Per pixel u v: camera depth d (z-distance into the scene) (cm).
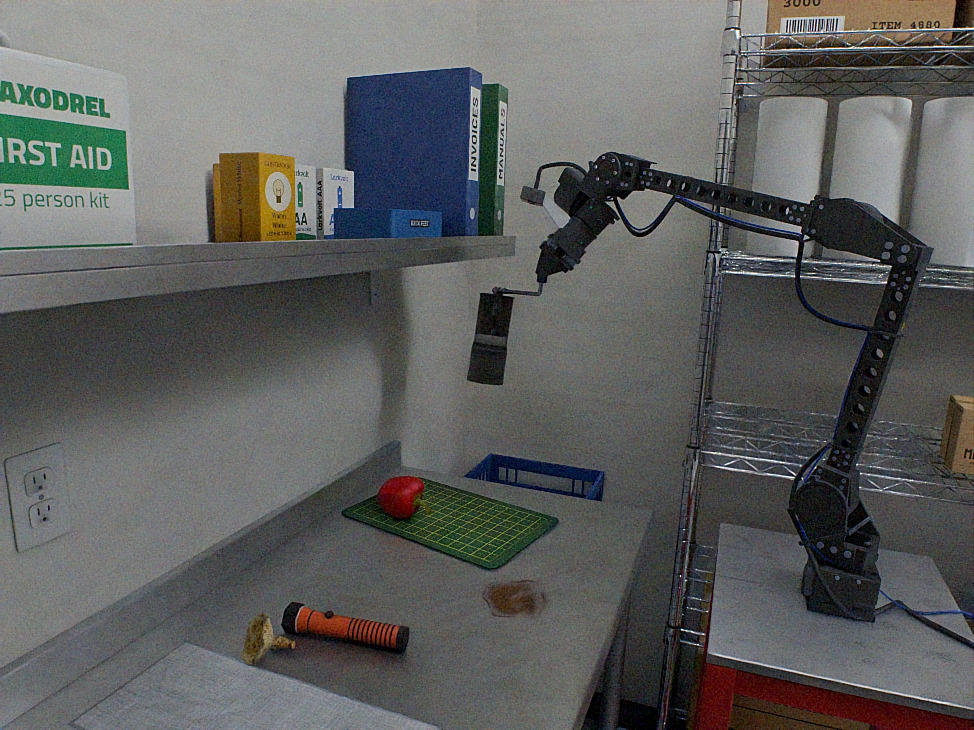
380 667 84.2
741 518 170.9
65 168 57.5
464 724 74.9
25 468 72.0
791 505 98.0
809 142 115.3
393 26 134.6
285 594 99.9
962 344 145.1
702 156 158.3
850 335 153.5
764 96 147.3
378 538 119.0
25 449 72.4
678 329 168.0
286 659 84.9
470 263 185.6
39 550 75.0
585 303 175.7
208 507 100.6
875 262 121.9
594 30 161.8
